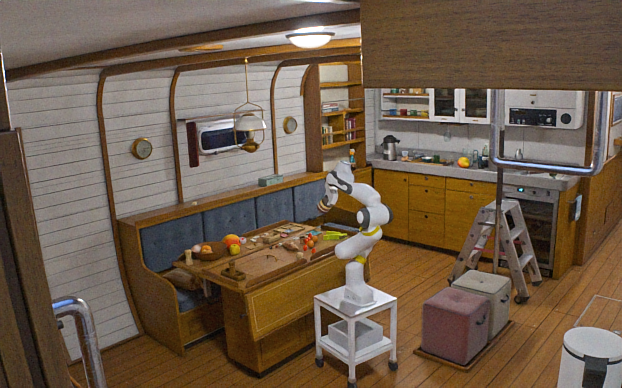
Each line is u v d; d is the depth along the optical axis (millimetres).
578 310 3913
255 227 4514
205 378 3298
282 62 4621
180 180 4209
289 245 3569
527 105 4536
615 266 4713
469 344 3240
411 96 5412
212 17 1038
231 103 4519
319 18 1075
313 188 5012
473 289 3552
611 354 2253
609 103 4867
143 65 3006
